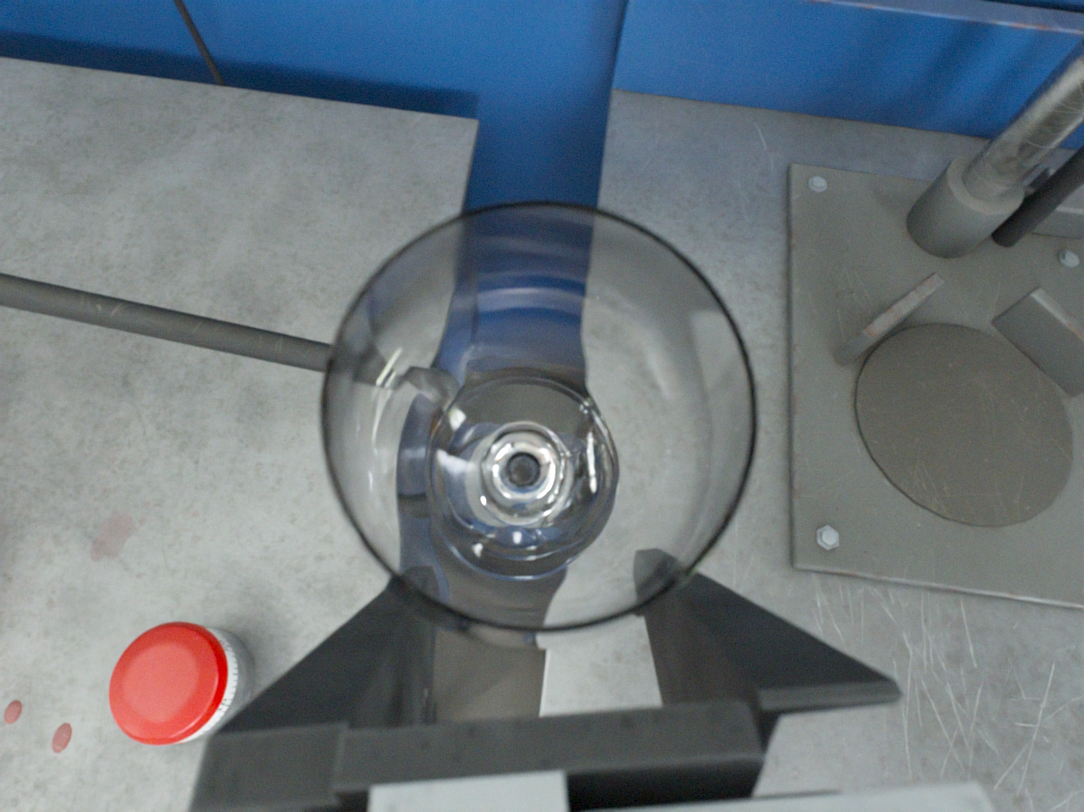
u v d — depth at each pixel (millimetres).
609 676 409
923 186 542
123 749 422
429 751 88
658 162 551
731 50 529
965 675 416
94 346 519
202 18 607
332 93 666
